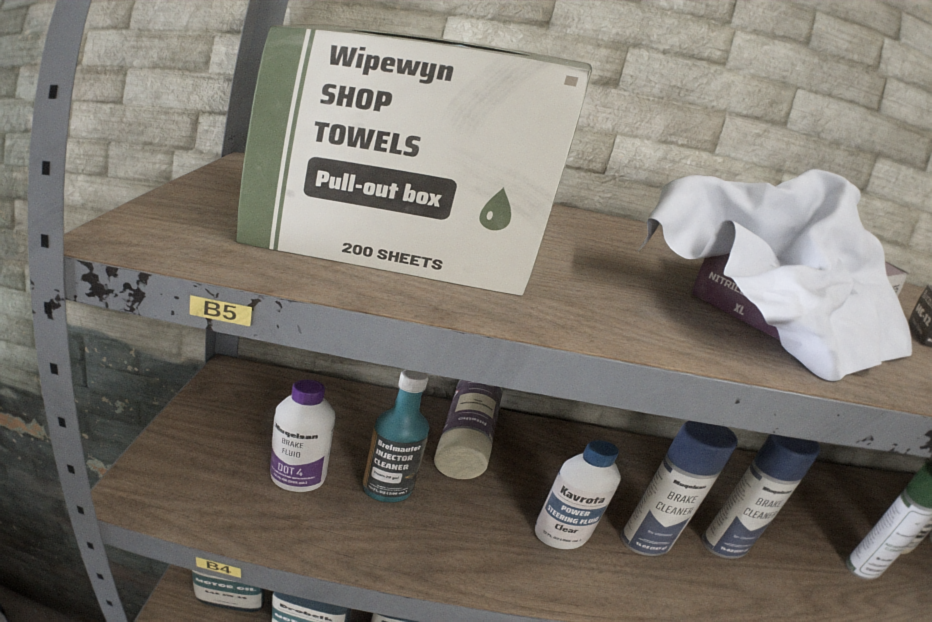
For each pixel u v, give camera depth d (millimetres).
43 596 1706
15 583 1710
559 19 838
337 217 620
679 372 551
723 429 790
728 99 859
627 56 850
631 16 823
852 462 1119
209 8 870
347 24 869
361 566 762
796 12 782
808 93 838
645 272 751
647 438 1103
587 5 823
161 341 1158
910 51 773
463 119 563
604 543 858
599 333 590
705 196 663
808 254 613
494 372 570
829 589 803
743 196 657
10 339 1206
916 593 786
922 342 702
